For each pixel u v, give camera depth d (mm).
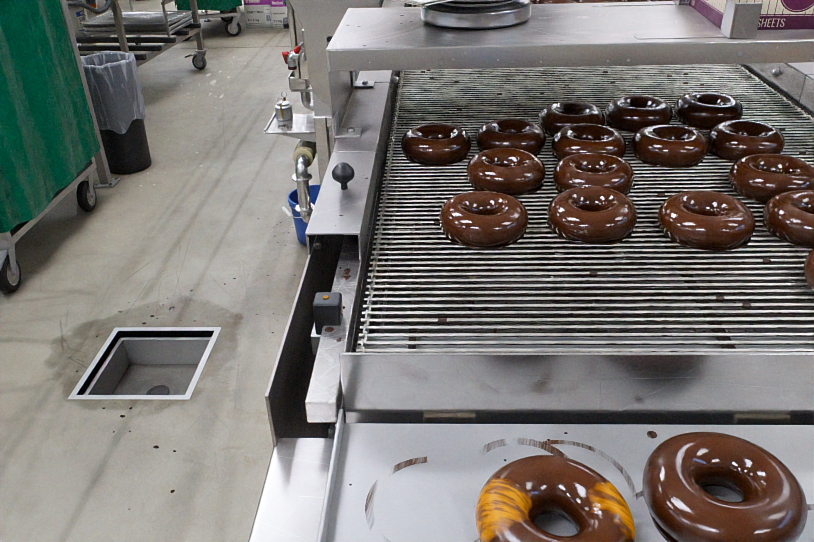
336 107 903
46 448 1763
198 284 2415
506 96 1163
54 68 2561
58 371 2027
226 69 4806
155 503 1604
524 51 821
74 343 2141
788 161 821
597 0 1678
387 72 1136
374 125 921
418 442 505
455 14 879
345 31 904
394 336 601
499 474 440
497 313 626
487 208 761
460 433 511
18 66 2372
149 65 4956
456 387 513
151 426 1820
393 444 504
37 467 1709
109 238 2725
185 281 2434
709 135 925
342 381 514
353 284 647
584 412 521
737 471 447
